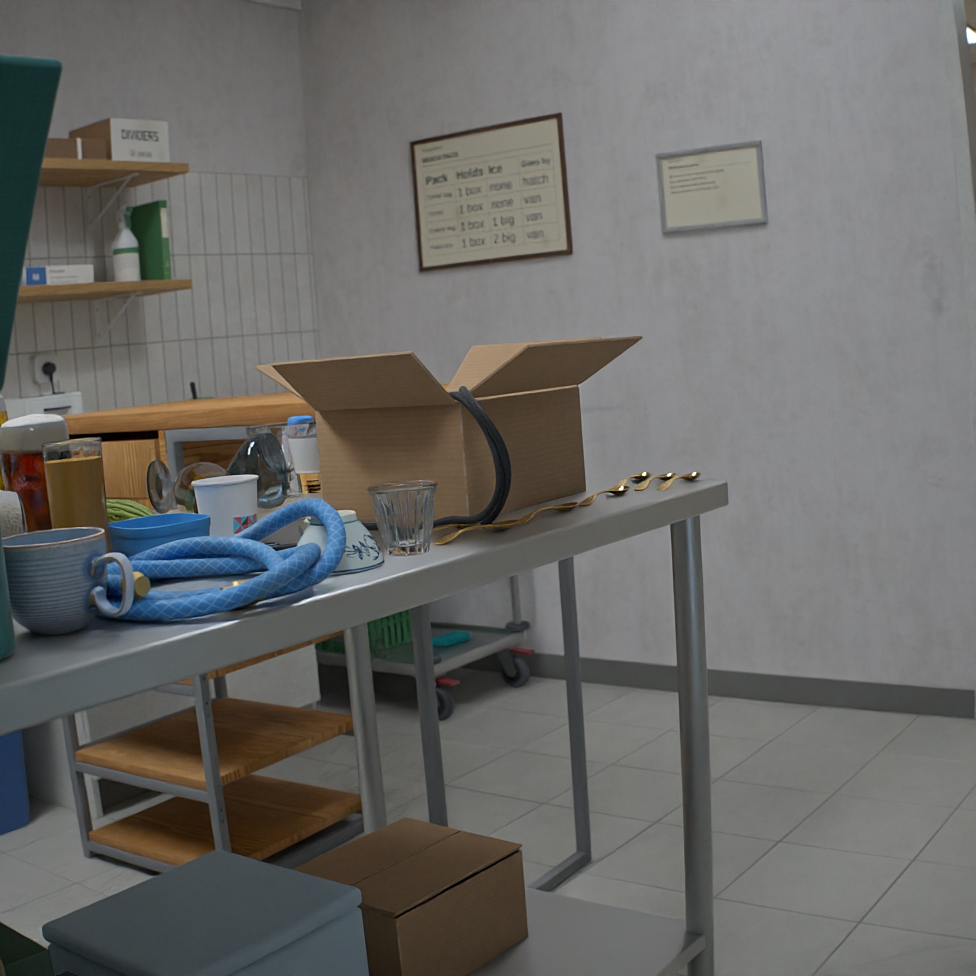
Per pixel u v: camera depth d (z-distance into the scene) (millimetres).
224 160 4074
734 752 3186
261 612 1031
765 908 2276
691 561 1669
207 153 4014
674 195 3544
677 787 2974
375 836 1828
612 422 3790
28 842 2848
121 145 3448
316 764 3354
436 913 1622
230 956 1324
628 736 3400
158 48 3826
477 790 3072
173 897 1485
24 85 786
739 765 3084
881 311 3239
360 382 1468
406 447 1496
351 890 1489
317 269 4414
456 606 4253
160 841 2664
